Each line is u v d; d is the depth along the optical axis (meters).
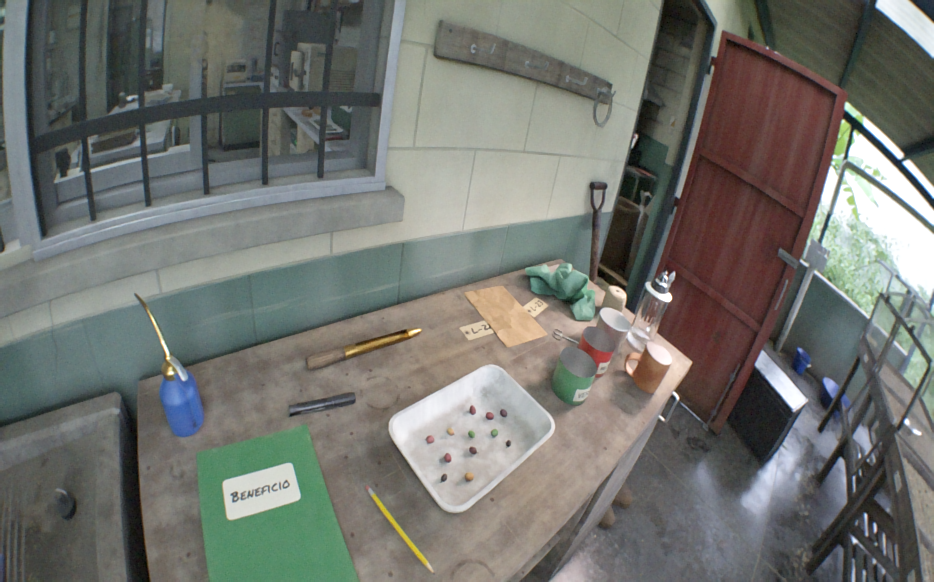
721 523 1.613
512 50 0.881
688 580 1.348
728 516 1.652
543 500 0.626
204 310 0.638
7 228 0.269
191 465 0.481
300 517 0.471
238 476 0.482
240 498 0.456
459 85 0.849
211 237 0.541
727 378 2.102
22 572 0.167
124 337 0.515
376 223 0.780
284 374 0.703
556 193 1.303
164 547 0.361
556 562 1.165
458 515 0.572
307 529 0.461
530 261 1.368
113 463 0.404
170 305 0.577
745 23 2.166
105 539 0.310
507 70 0.900
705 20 1.719
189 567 0.361
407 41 0.712
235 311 0.692
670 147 2.211
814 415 2.578
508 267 1.290
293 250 0.740
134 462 0.504
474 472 0.641
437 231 1.004
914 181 1.828
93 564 0.283
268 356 0.726
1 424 0.275
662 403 0.905
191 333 0.631
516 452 0.696
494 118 0.967
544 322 1.081
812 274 3.000
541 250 1.388
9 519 0.199
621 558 1.432
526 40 0.917
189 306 0.610
